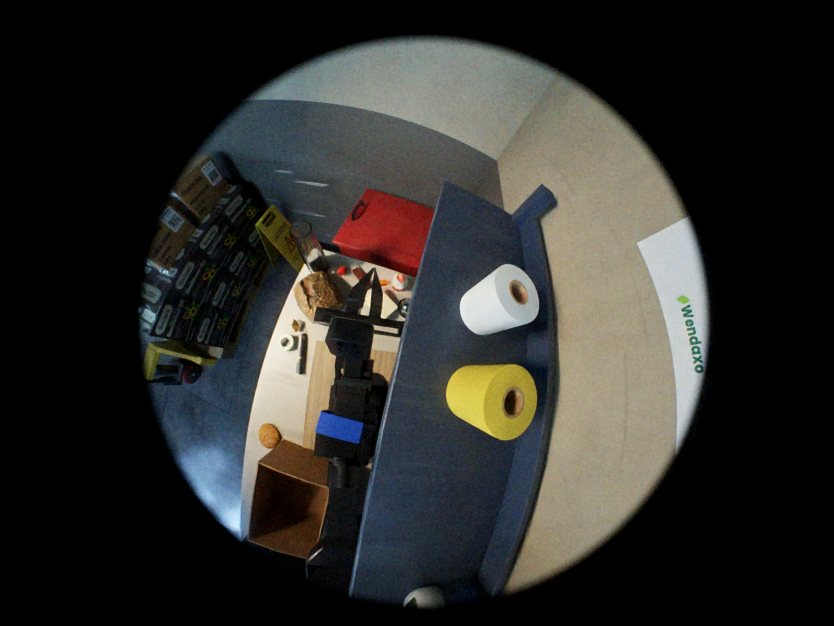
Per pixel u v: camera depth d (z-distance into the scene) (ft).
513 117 1.200
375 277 0.876
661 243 0.269
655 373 0.261
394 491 0.418
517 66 0.692
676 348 0.218
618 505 0.204
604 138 0.410
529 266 0.814
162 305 1.234
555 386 0.591
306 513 1.074
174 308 1.463
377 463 0.432
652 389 0.257
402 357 0.542
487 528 0.447
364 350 0.534
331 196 2.816
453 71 0.881
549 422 0.512
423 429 0.501
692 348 0.178
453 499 0.456
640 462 0.214
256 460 1.094
